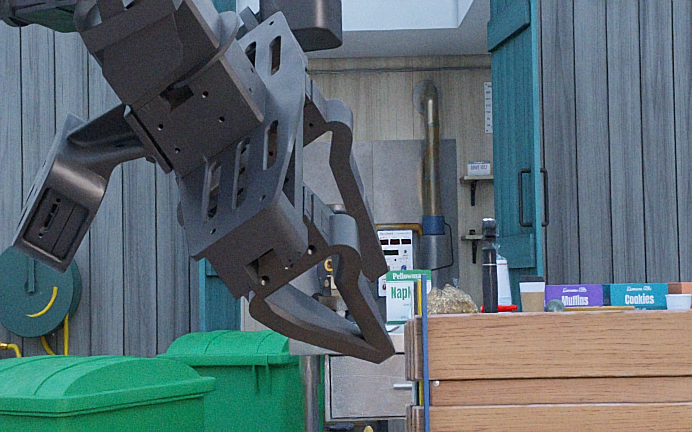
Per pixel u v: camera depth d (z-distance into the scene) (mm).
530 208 4652
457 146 8293
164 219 5140
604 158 5196
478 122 8304
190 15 487
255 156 493
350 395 2816
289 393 4018
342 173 577
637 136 5204
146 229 5136
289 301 518
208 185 504
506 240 4917
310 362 2832
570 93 5206
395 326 3094
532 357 1428
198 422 2982
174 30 475
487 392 1436
